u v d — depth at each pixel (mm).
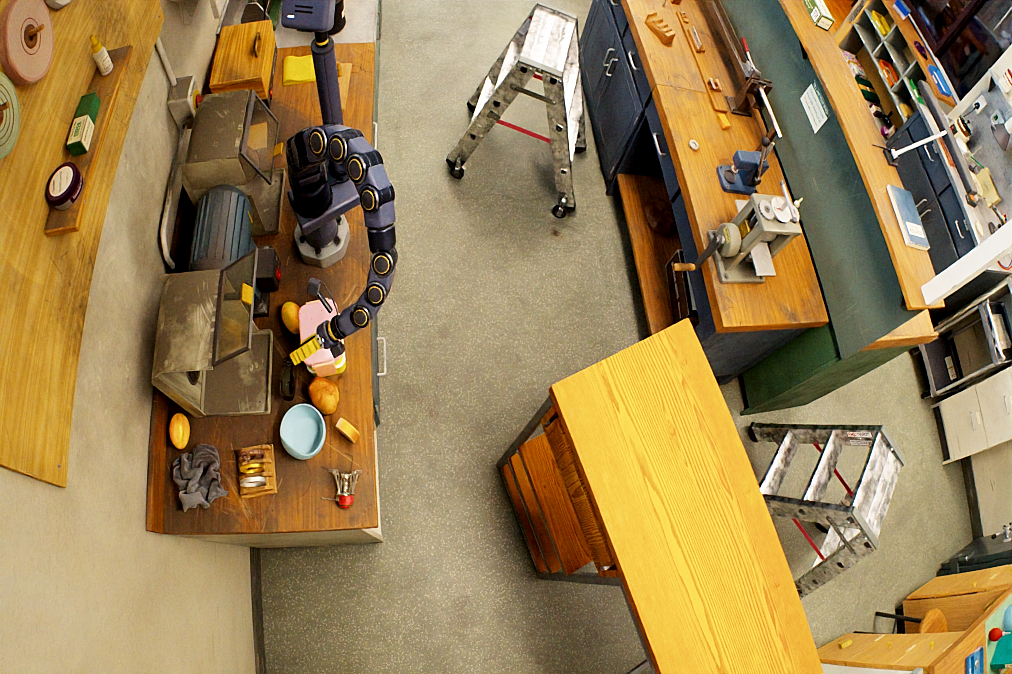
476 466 2182
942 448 2709
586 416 1287
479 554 2066
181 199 1293
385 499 2070
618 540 1199
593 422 1285
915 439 2687
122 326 979
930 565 2417
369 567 1970
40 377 642
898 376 2816
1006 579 1578
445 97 2802
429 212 2536
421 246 2468
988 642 1304
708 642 1149
